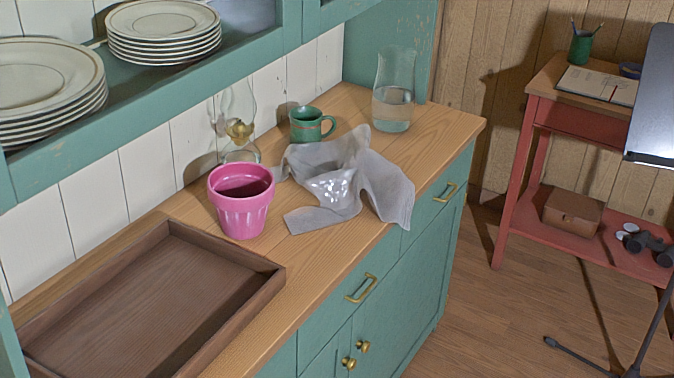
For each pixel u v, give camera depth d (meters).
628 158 1.691
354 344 1.641
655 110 1.686
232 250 1.359
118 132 0.939
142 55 1.108
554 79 2.308
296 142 1.722
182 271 1.347
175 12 1.201
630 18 2.364
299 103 1.925
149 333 1.210
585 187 2.758
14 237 1.219
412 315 2.039
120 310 1.253
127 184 1.427
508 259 2.758
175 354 1.173
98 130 0.906
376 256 1.566
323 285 1.339
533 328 2.447
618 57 2.447
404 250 1.734
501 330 2.433
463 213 3.005
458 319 2.469
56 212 1.285
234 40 1.239
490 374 2.266
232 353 1.187
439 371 2.268
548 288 2.625
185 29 1.141
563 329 2.449
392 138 1.821
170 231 1.436
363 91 2.044
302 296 1.311
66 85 0.951
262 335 1.225
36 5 1.102
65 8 1.151
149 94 0.968
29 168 0.830
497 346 2.369
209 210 1.526
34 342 1.183
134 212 1.476
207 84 1.071
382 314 1.778
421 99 1.977
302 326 1.332
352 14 1.400
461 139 1.831
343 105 1.965
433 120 1.912
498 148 2.890
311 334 1.386
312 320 1.366
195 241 1.407
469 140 1.852
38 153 0.834
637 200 2.664
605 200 2.738
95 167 1.332
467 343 2.376
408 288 1.906
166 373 1.139
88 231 1.375
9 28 1.074
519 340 2.396
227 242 1.366
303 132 1.701
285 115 1.882
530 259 2.764
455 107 2.909
